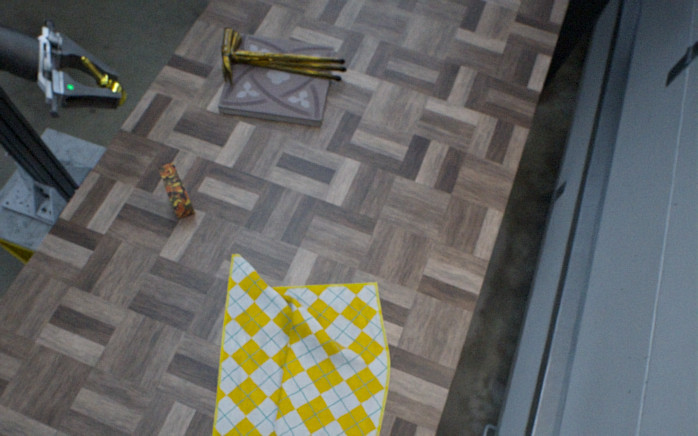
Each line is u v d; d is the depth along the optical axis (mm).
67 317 651
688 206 876
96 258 683
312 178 742
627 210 1102
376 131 778
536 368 1281
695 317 750
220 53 824
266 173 742
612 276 1058
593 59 1812
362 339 655
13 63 533
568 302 1165
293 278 683
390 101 801
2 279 1527
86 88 581
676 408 718
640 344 865
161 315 657
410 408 627
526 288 1585
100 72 616
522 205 1695
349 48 839
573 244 1223
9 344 636
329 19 861
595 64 1764
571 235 1256
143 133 760
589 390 978
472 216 730
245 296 668
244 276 674
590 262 1185
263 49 809
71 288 666
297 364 637
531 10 889
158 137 758
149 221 706
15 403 610
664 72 1176
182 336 648
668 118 1071
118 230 699
